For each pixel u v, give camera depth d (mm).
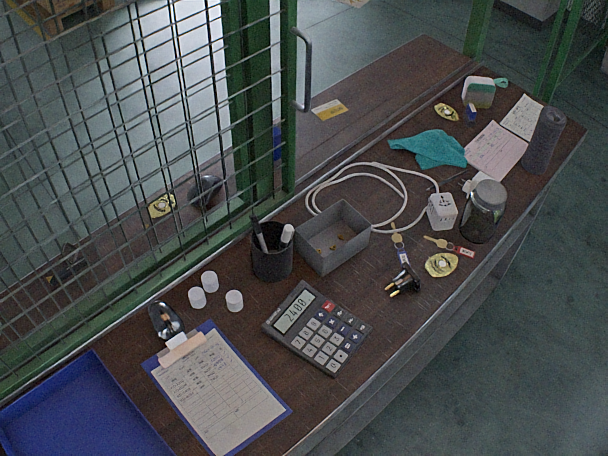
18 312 992
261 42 881
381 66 1550
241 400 880
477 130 1358
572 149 1312
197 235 1090
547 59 2528
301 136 1340
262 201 1170
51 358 895
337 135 1342
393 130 1351
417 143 1302
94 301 976
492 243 1106
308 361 925
